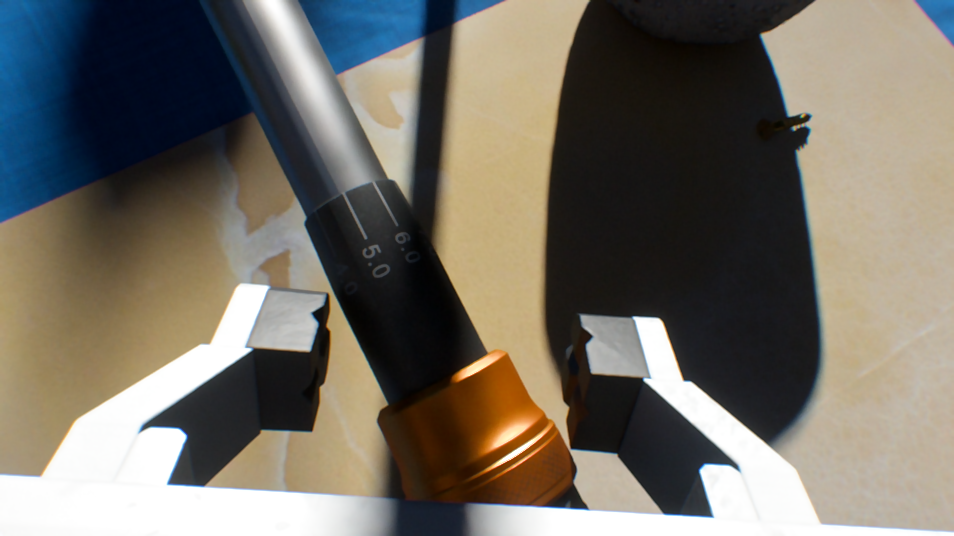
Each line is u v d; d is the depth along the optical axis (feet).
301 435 0.945
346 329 0.998
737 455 0.312
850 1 1.320
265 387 0.353
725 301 1.093
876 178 1.204
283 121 0.390
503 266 1.060
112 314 0.960
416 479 0.366
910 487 1.040
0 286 0.951
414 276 0.378
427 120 1.119
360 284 0.376
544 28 1.206
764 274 1.117
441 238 1.060
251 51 0.393
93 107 1.053
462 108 1.135
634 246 1.101
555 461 0.368
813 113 1.228
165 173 1.033
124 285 0.974
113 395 0.928
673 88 1.204
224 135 1.064
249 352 0.334
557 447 0.375
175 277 0.988
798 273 1.126
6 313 0.942
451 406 0.358
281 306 0.364
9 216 0.986
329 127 0.390
